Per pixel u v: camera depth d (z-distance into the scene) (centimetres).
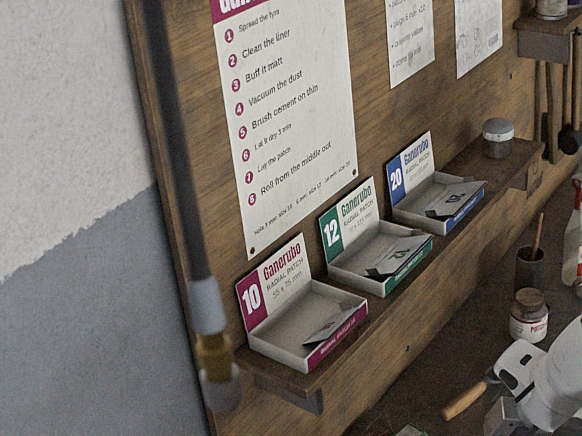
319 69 110.5
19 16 74.3
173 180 49.0
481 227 169.7
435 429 140.2
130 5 82.2
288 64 104.8
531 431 101.9
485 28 150.5
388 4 120.9
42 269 83.5
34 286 83.1
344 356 105.9
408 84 131.3
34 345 84.7
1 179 76.9
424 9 130.0
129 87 87.9
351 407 140.1
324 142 115.3
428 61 134.8
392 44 124.3
